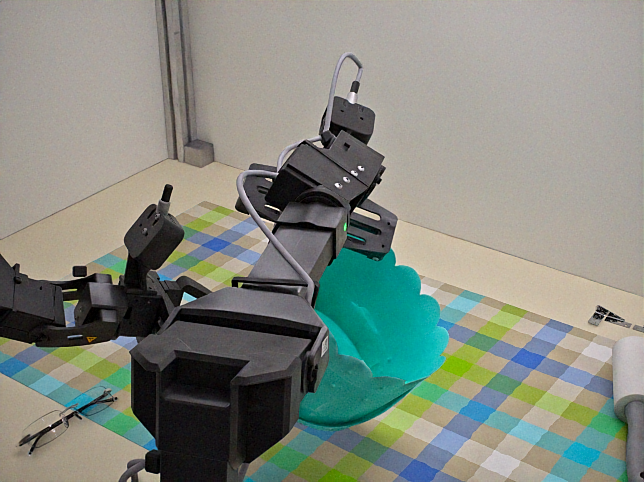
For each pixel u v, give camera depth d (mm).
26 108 1645
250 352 625
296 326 664
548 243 1572
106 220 1732
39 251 1643
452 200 1647
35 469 1201
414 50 1578
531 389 1323
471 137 1579
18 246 1657
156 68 1855
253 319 670
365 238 1001
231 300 686
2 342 1423
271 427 602
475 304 1496
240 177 784
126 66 1794
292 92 1755
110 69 1766
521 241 1600
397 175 1692
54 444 1238
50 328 938
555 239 1562
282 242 765
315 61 1699
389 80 1627
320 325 663
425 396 1311
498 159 1566
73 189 1774
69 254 1634
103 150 1805
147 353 604
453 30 1525
